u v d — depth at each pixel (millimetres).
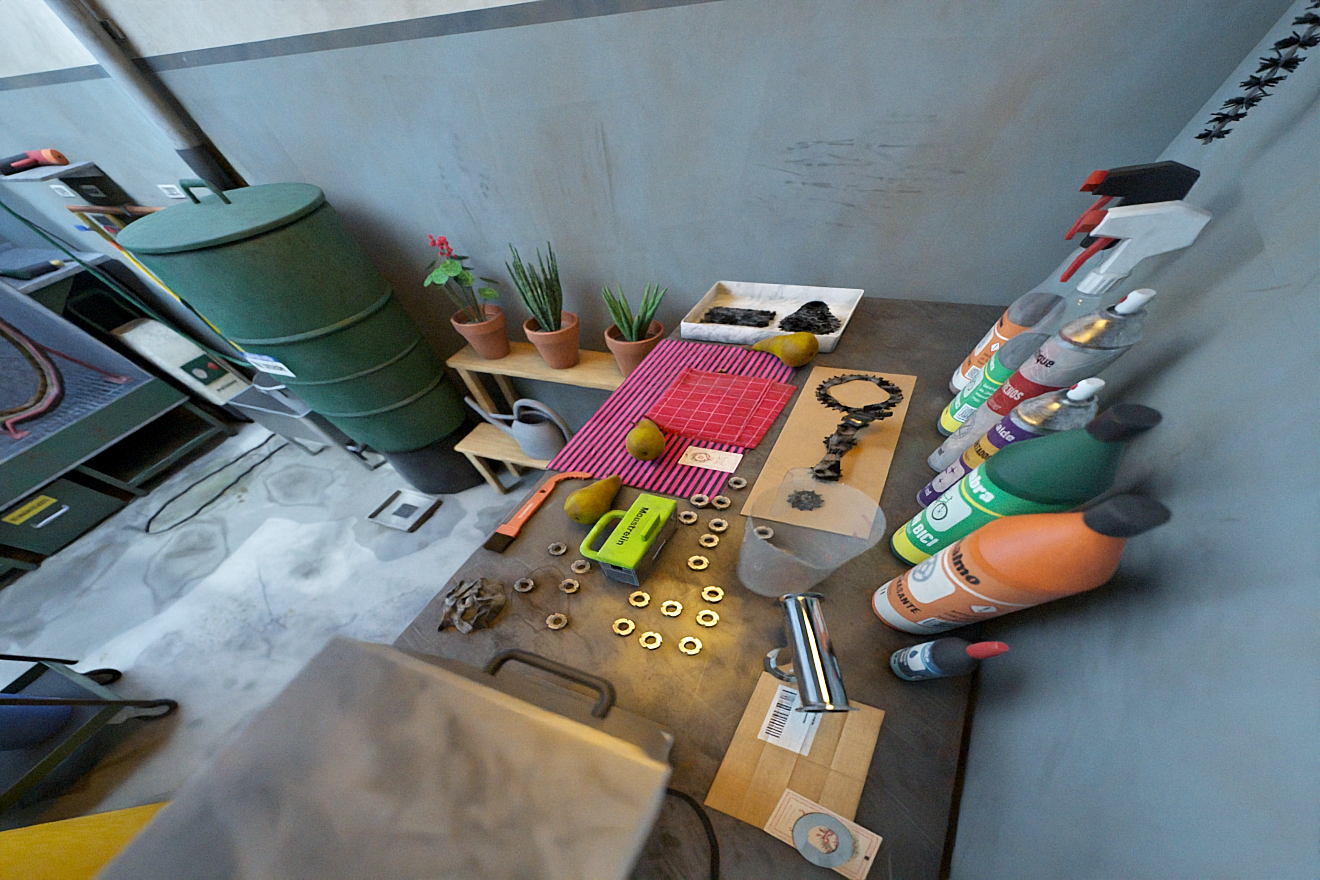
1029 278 723
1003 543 268
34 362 1719
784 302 780
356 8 688
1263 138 379
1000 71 534
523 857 127
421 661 175
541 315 1026
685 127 689
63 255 1625
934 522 389
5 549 1880
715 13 568
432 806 137
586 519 496
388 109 812
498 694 160
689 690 406
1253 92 343
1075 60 509
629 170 772
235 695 1368
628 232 877
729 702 396
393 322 1141
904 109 591
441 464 1623
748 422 604
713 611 442
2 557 1691
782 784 351
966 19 507
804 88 604
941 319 706
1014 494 309
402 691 160
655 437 533
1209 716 211
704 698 401
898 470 533
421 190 943
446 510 1738
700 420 616
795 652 338
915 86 568
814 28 552
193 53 836
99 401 1844
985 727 355
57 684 1269
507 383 1474
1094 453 273
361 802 140
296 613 1525
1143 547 294
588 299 1065
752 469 559
